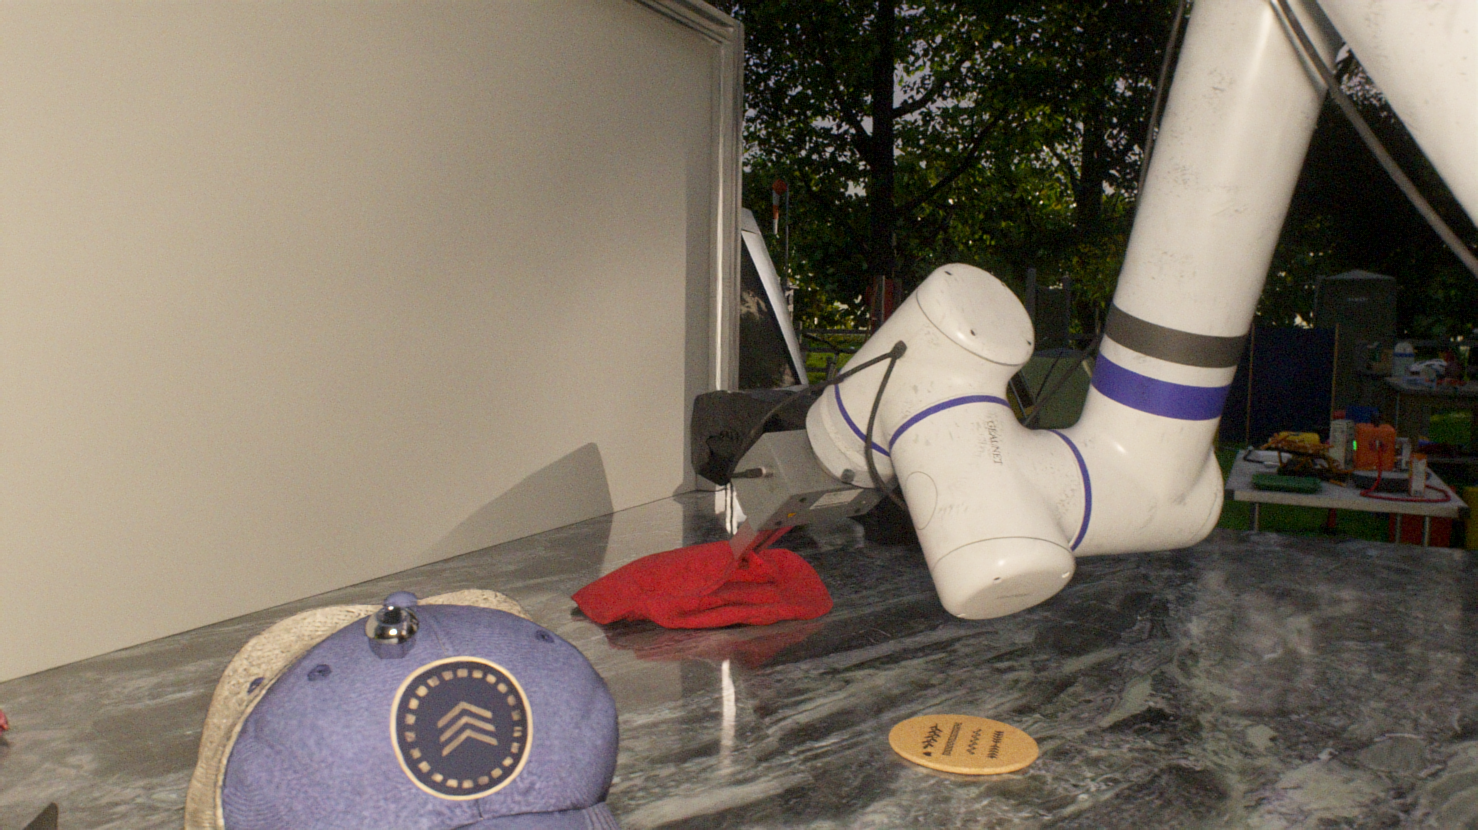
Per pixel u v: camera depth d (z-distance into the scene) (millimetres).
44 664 882
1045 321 15380
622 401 1648
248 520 1052
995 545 762
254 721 513
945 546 785
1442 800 682
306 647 565
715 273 1872
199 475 1002
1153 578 1271
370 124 1166
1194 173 757
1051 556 762
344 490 1160
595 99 1543
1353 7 469
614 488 1641
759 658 946
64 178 877
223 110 1004
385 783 501
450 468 1309
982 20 19557
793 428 1529
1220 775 715
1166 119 779
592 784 561
